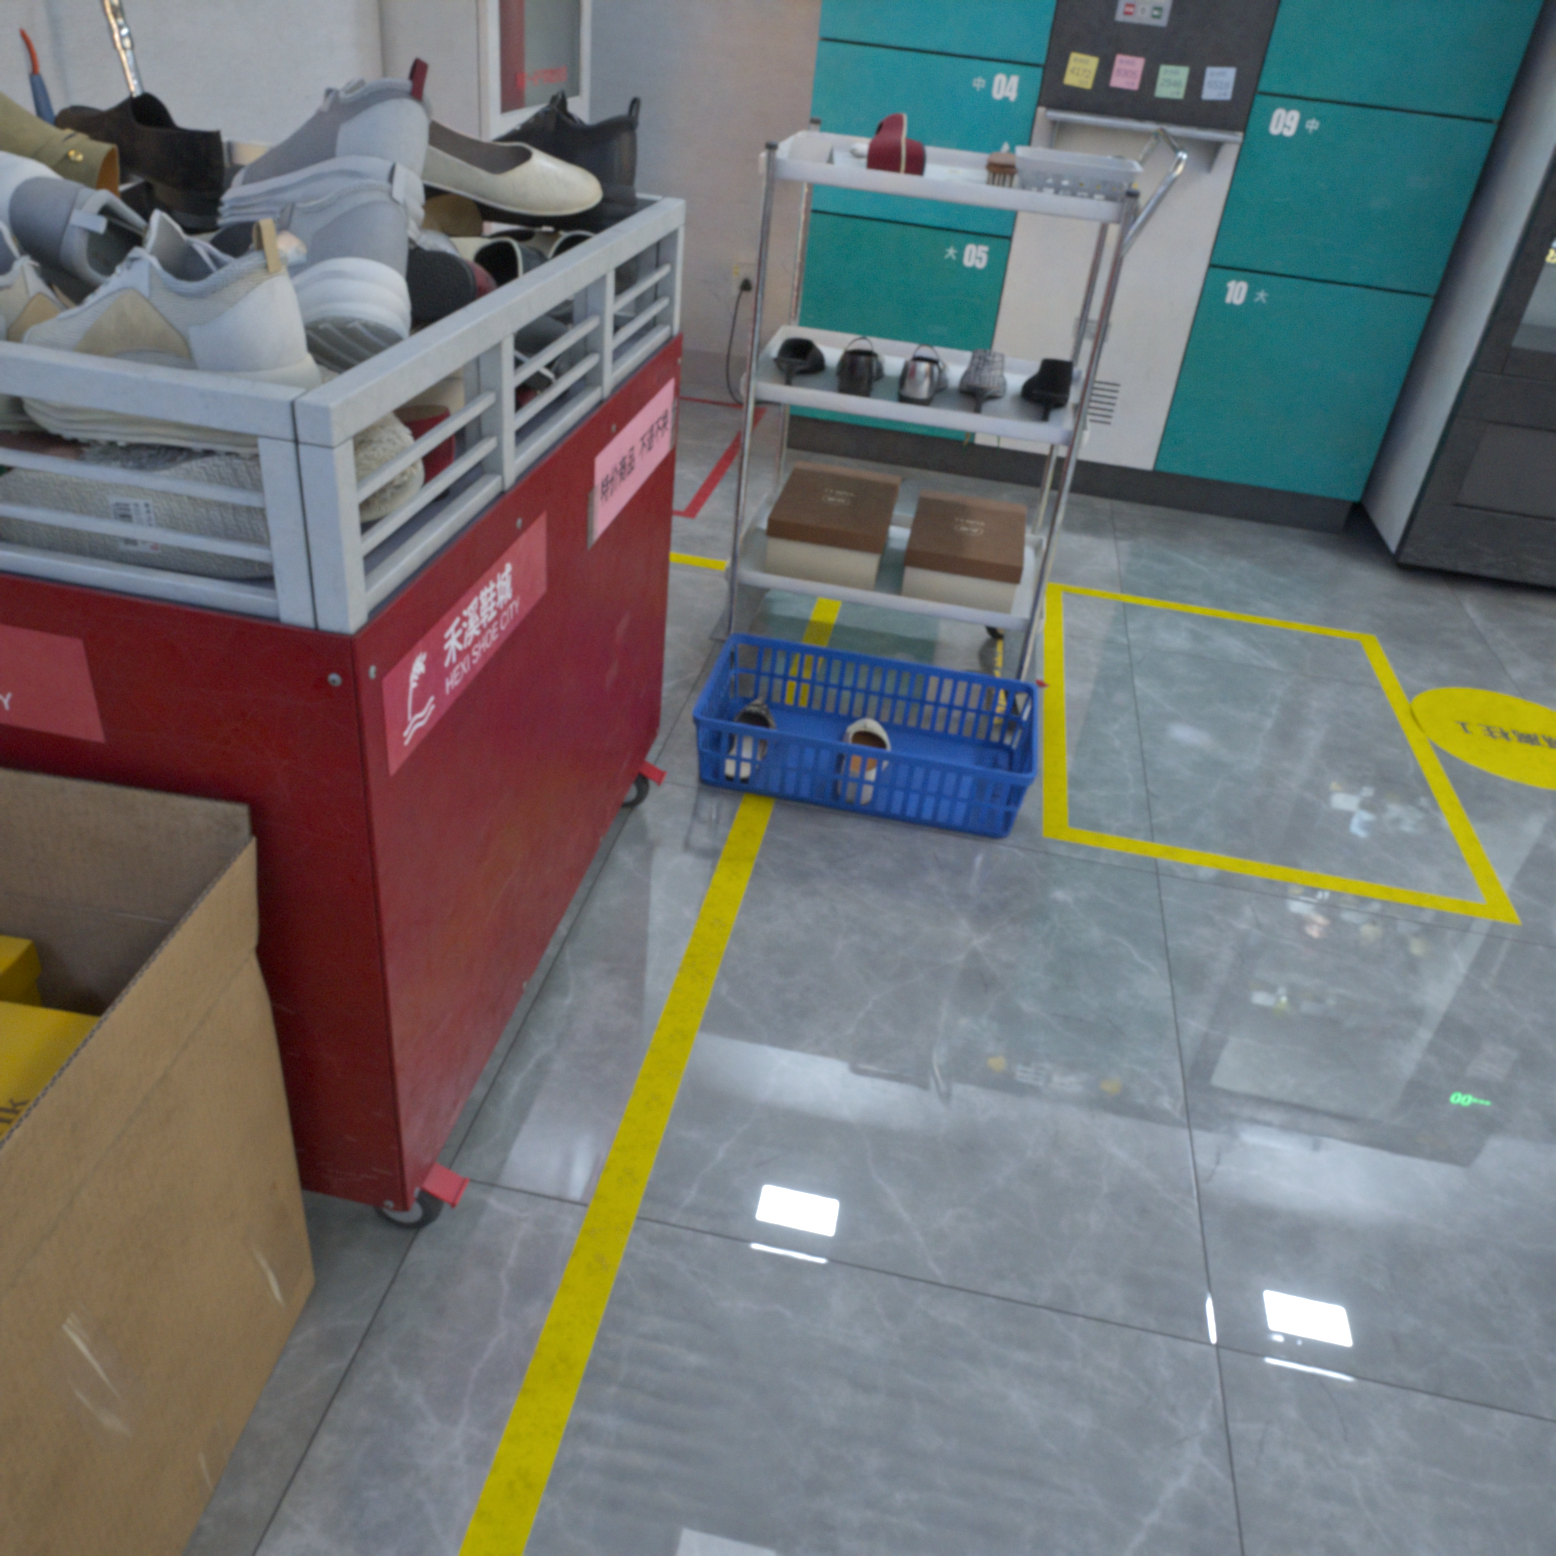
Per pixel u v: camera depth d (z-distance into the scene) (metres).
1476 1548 1.104
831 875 1.829
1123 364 3.113
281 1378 1.126
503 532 1.081
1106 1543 1.077
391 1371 1.141
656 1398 1.145
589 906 1.716
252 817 0.939
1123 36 2.758
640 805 1.929
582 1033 1.516
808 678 2.324
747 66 3.366
